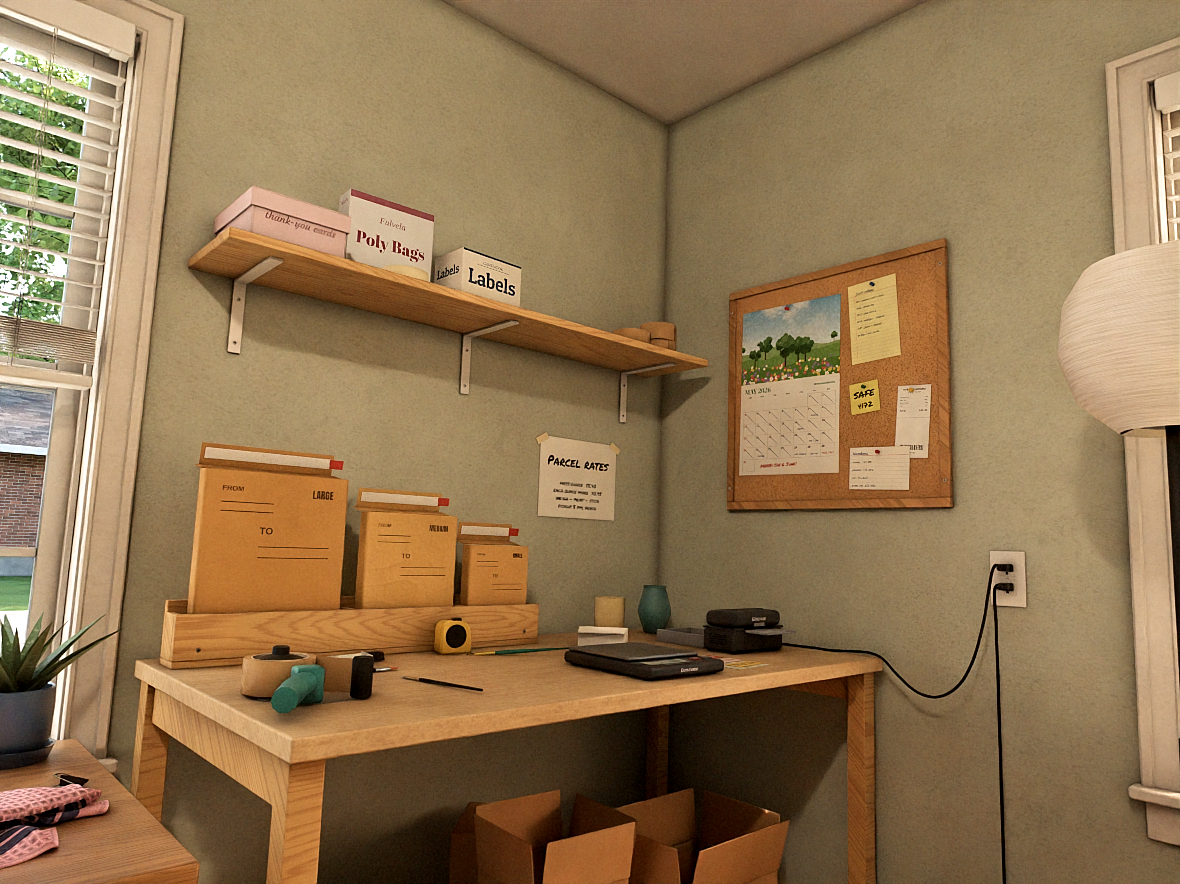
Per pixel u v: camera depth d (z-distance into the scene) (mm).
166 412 1523
